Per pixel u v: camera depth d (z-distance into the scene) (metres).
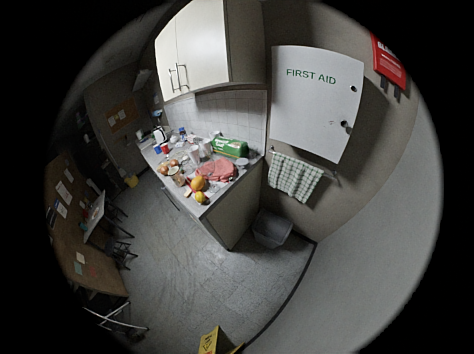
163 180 0.714
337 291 0.306
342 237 0.624
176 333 0.390
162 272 0.950
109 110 0.869
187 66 0.310
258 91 0.513
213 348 0.233
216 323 0.598
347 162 0.462
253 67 0.336
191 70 0.323
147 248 1.137
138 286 0.716
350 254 0.418
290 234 1.280
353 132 0.350
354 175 0.466
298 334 0.224
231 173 0.672
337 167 0.524
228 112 0.738
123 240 1.140
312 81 0.250
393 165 0.236
